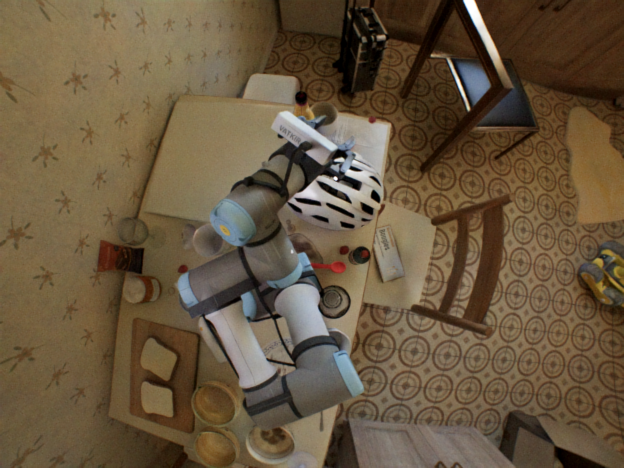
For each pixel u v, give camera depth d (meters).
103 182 0.641
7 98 0.380
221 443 0.678
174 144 0.798
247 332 0.405
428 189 1.556
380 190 0.688
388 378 1.413
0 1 0.371
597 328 1.415
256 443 0.660
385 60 1.686
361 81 1.525
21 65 0.389
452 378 1.403
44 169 0.451
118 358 0.725
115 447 0.796
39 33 0.403
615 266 1.353
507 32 1.311
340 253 0.740
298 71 1.677
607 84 1.466
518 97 1.156
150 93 0.735
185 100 0.840
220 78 1.168
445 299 0.836
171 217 0.784
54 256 0.511
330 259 0.762
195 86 0.983
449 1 0.880
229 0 0.980
